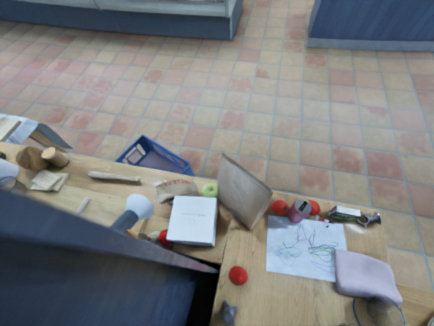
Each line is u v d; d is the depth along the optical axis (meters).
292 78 2.563
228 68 2.736
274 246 0.784
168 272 0.477
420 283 1.451
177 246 0.807
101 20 3.245
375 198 1.755
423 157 1.921
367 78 2.479
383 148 1.991
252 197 0.616
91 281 0.225
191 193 0.857
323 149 2.026
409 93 2.318
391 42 2.618
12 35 3.454
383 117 2.176
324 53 2.769
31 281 0.160
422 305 0.733
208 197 0.831
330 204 0.851
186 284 0.680
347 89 2.411
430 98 2.261
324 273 0.730
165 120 2.346
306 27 3.104
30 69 2.980
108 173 0.950
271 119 2.255
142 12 2.989
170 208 0.885
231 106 2.388
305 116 2.247
